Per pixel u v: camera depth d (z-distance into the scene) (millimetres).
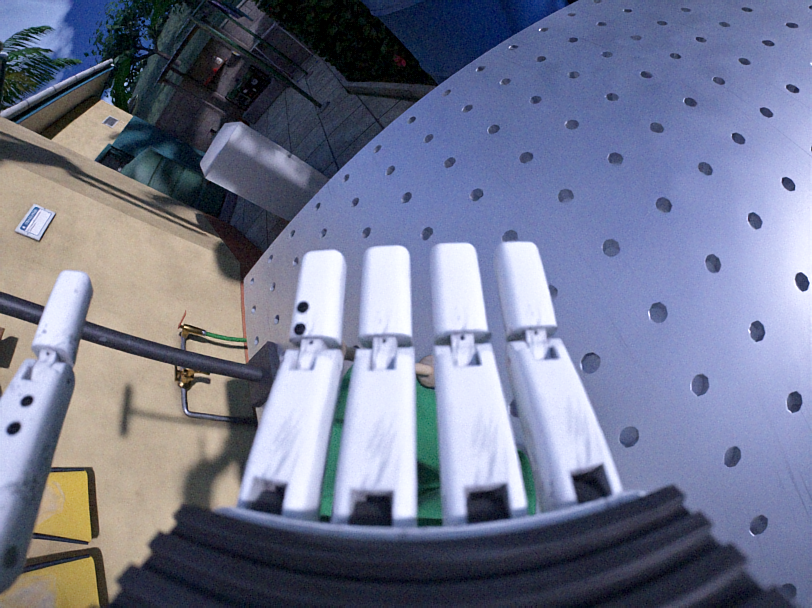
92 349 605
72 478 343
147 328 842
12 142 554
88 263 695
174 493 606
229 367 300
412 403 68
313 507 51
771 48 95
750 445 91
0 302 95
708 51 137
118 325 734
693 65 147
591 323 174
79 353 554
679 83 156
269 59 3390
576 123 214
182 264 1131
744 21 109
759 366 100
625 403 148
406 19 569
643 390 144
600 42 210
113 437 539
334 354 81
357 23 1332
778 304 98
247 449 931
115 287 779
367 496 57
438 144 290
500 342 205
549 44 247
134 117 2988
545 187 214
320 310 86
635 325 157
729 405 107
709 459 105
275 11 1415
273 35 3404
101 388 579
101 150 2470
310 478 53
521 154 234
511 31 546
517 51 270
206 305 1146
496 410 63
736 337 114
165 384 802
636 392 146
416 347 241
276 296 378
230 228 2585
